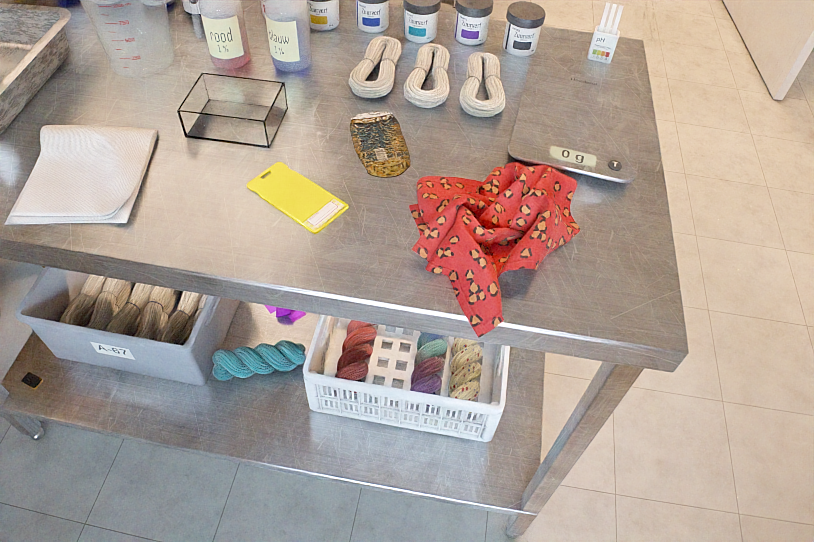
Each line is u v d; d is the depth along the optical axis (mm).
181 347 1200
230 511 1368
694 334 1715
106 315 1359
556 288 675
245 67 917
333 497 1398
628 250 714
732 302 1791
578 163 779
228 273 672
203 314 1251
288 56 888
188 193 747
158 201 737
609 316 654
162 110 847
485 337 671
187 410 1307
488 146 821
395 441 1282
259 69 915
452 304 657
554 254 706
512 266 655
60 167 761
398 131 829
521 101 858
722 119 2351
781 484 1446
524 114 839
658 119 2331
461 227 657
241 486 1405
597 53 951
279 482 1415
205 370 1327
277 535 1340
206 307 1262
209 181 761
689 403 1578
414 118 853
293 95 877
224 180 763
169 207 731
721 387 1610
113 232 703
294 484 1413
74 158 769
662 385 1609
